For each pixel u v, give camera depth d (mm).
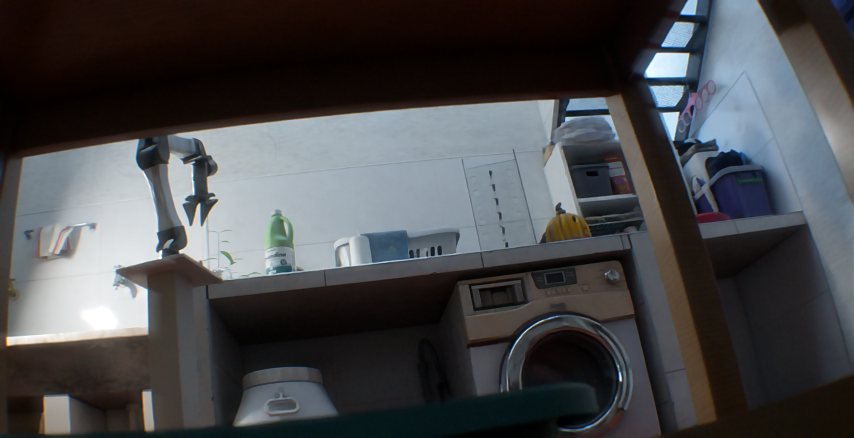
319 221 2841
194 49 736
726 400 669
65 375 2094
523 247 2181
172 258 1643
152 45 710
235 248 2747
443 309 2529
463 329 2116
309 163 2957
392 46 808
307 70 804
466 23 788
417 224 2885
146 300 2674
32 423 2374
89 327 2589
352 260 2198
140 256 2751
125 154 2954
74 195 2836
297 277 2053
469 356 2067
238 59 773
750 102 2654
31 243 2704
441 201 2943
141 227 2807
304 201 2871
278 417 1847
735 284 2938
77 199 2830
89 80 737
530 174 3051
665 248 758
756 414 359
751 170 2569
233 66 783
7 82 691
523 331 2060
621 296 2168
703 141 3102
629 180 3092
